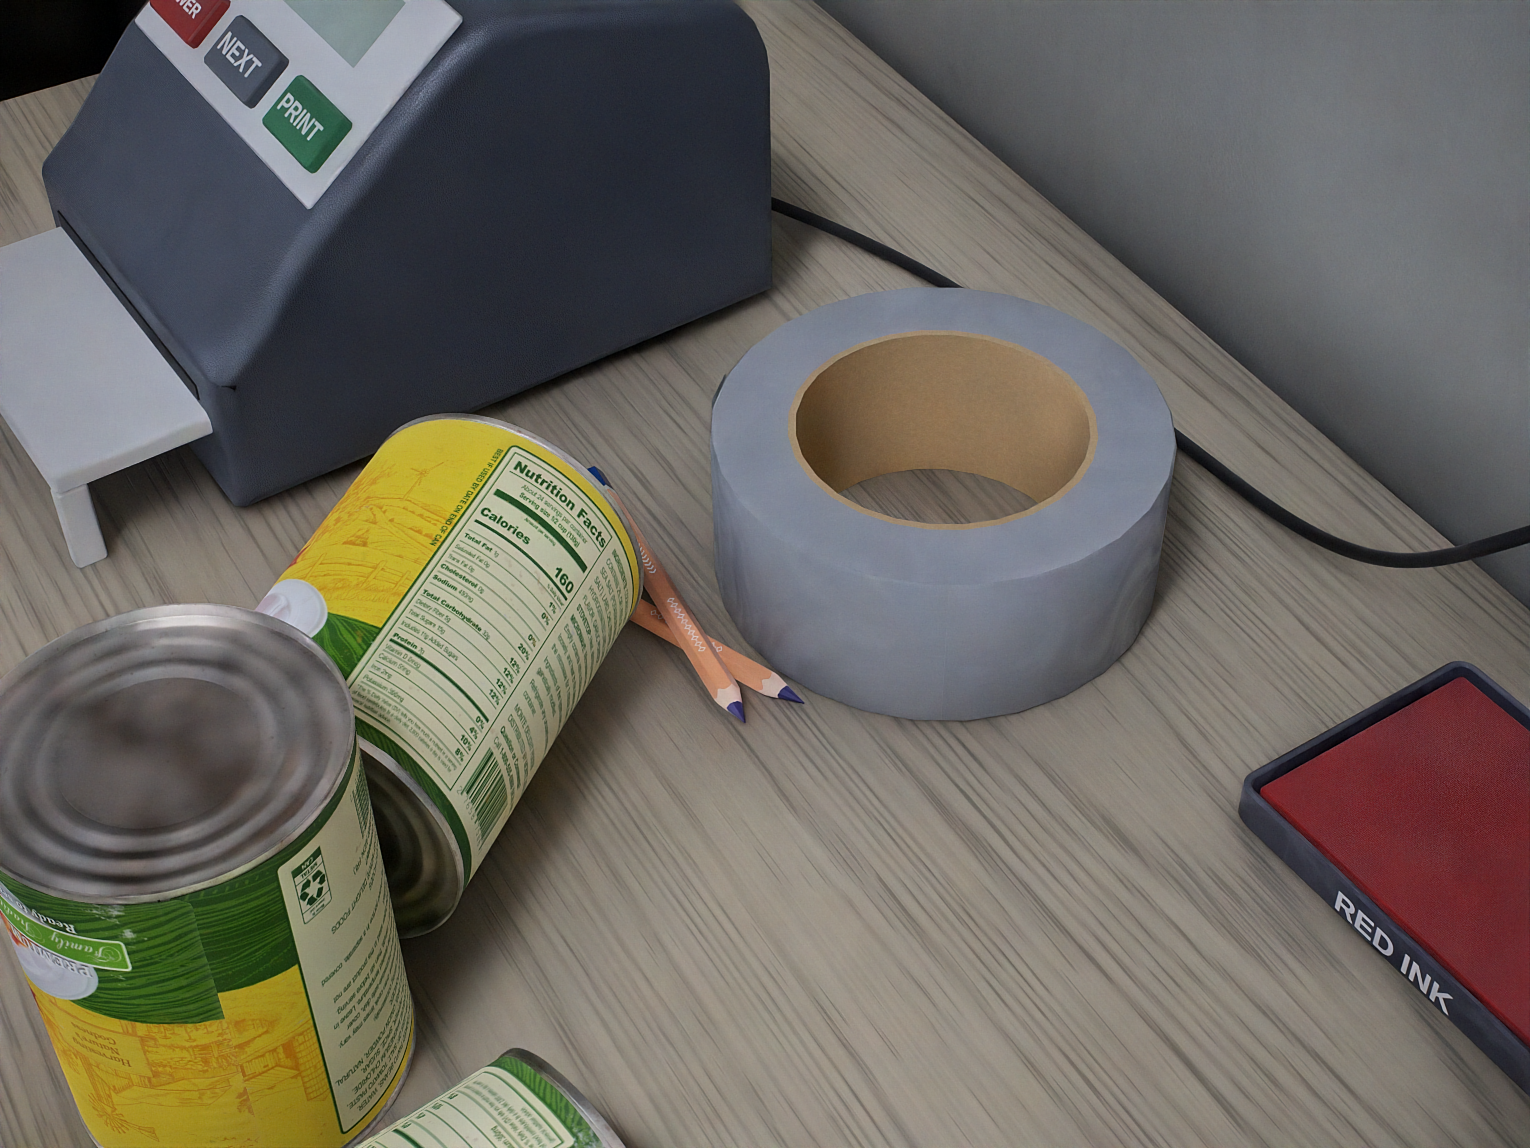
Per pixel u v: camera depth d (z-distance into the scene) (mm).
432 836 493
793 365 603
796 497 565
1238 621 600
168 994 430
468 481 529
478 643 505
